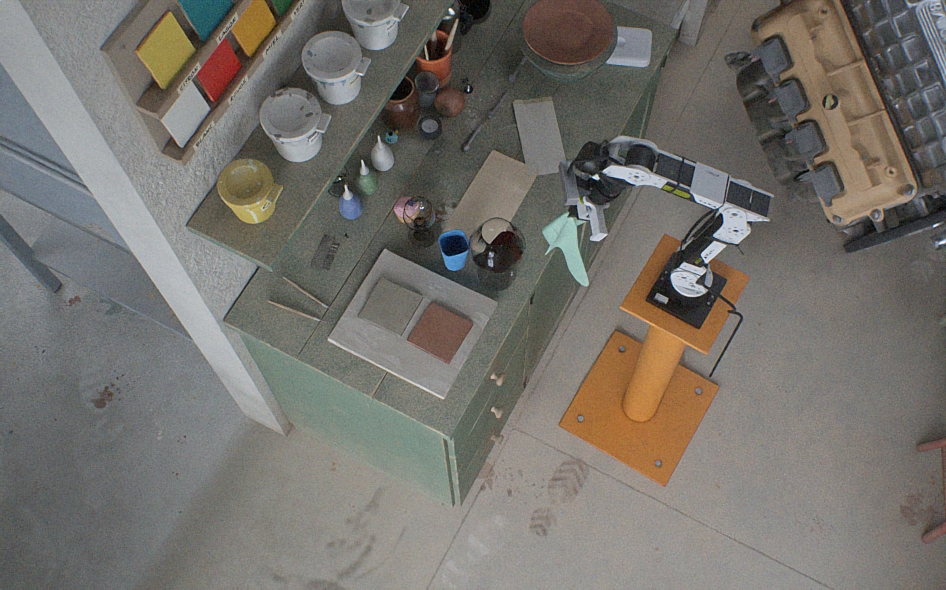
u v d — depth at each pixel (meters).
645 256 3.496
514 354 2.734
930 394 3.291
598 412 3.266
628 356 3.340
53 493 3.195
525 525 3.139
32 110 1.967
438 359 2.378
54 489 3.200
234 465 3.223
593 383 3.304
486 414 2.746
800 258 3.487
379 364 2.375
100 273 3.228
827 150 3.099
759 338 3.373
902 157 3.039
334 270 2.492
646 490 3.177
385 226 2.538
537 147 2.619
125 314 3.432
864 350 3.353
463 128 2.649
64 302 3.452
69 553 3.122
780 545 3.107
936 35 2.913
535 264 2.492
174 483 3.203
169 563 3.106
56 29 1.513
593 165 2.067
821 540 3.112
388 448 2.823
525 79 2.707
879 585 3.058
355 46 2.132
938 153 2.949
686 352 3.357
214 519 3.157
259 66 2.090
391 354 2.385
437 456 2.621
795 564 3.085
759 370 3.329
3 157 2.341
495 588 3.066
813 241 3.512
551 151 2.615
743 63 3.479
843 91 3.034
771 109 3.340
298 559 3.106
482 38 2.761
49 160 2.188
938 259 3.480
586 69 2.609
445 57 2.589
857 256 3.488
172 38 1.722
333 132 2.177
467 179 2.589
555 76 2.697
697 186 2.046
